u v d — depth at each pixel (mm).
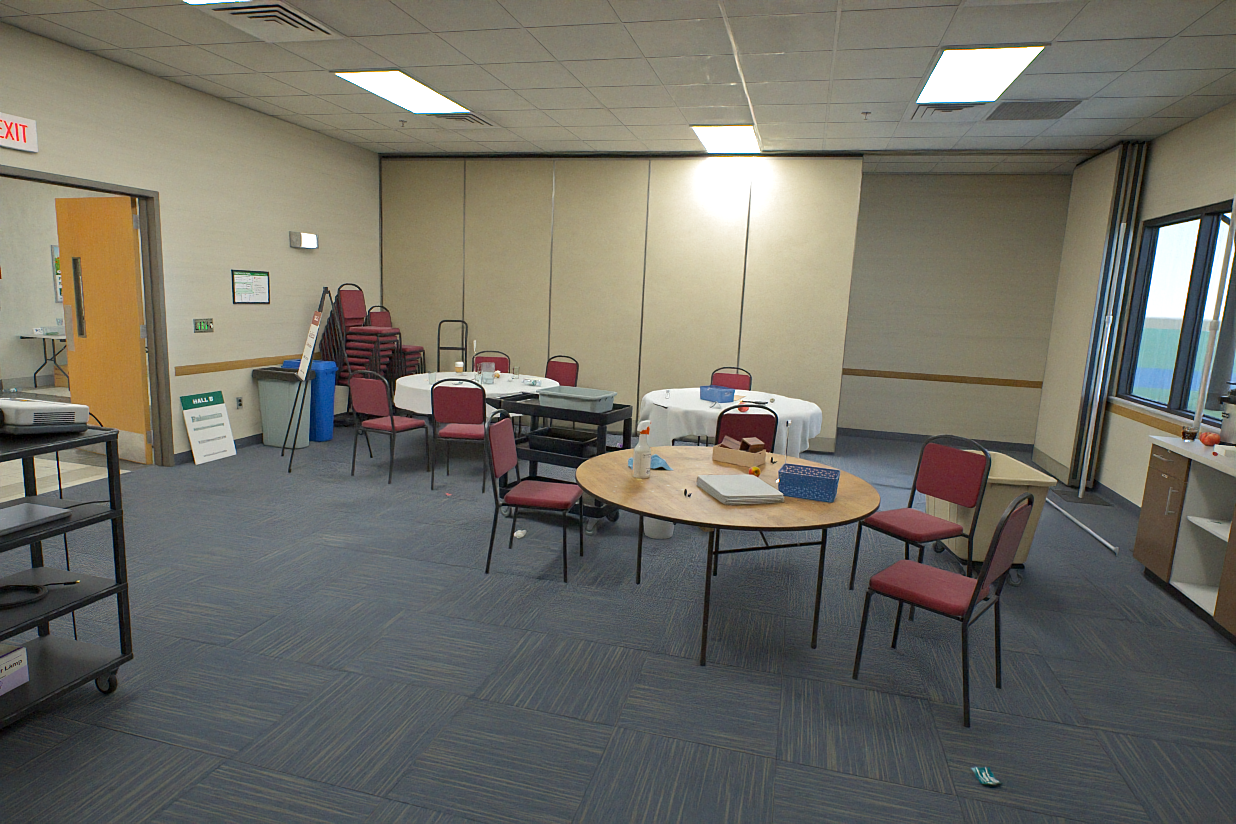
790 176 7395
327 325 7512
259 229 6813
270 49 4853
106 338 6063
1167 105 5182
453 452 7063
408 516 5052
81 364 6266
